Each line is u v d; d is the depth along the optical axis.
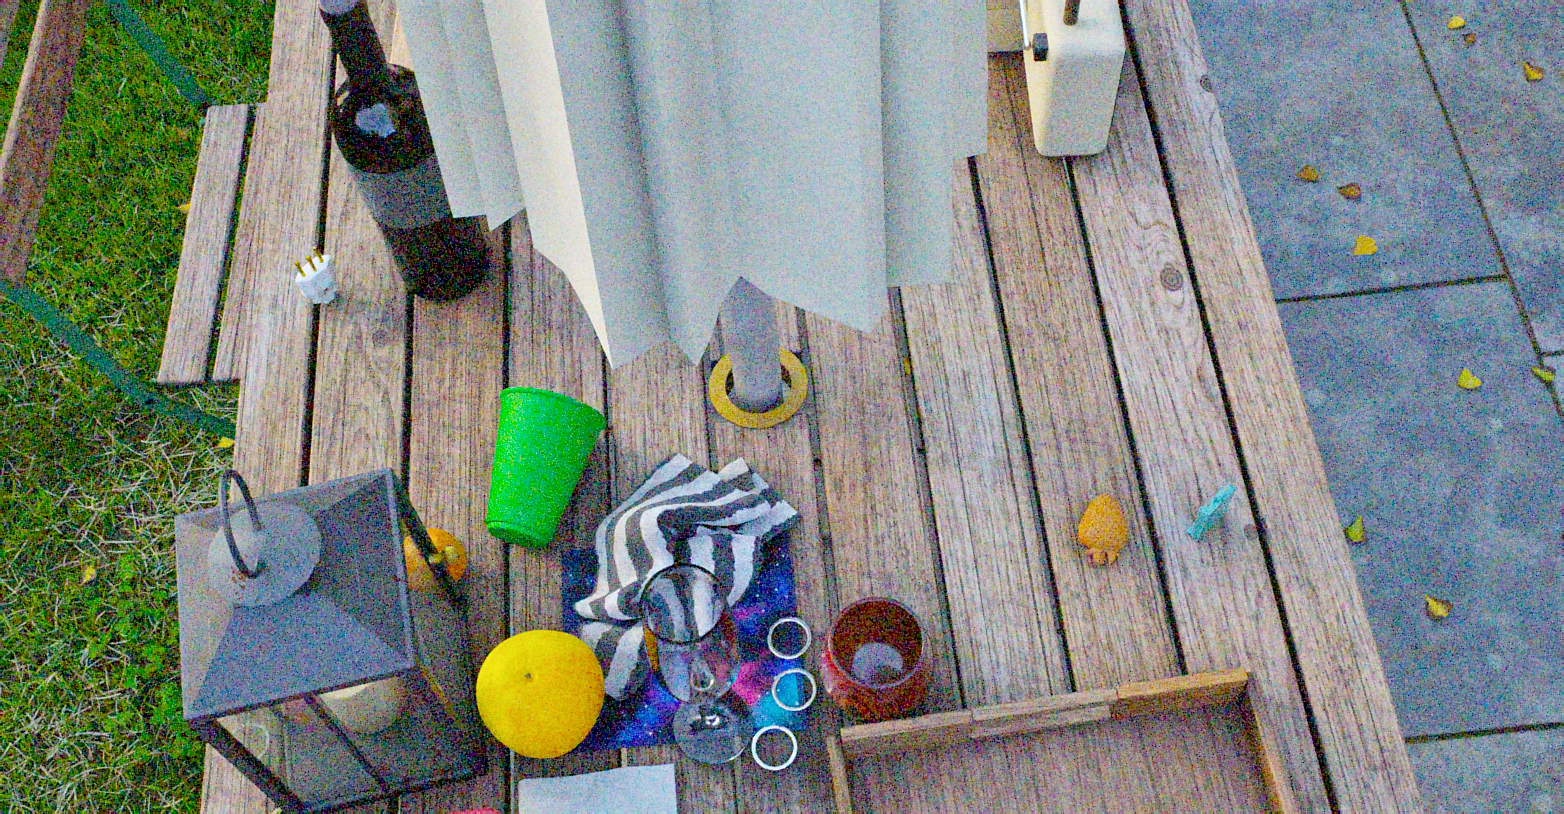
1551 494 1.997
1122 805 1.081
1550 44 2.354
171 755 1.898
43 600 2.044
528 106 0.832
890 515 1.208
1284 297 2.163
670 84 0.750
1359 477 2.023
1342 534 1.180
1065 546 1.187
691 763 1.121
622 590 1.129
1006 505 1.206
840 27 0.737
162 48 1.757
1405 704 1.874
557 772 1.123
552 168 0.858
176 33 2.494
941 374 1.267
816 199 0.845
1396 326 2.130
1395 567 1.960
